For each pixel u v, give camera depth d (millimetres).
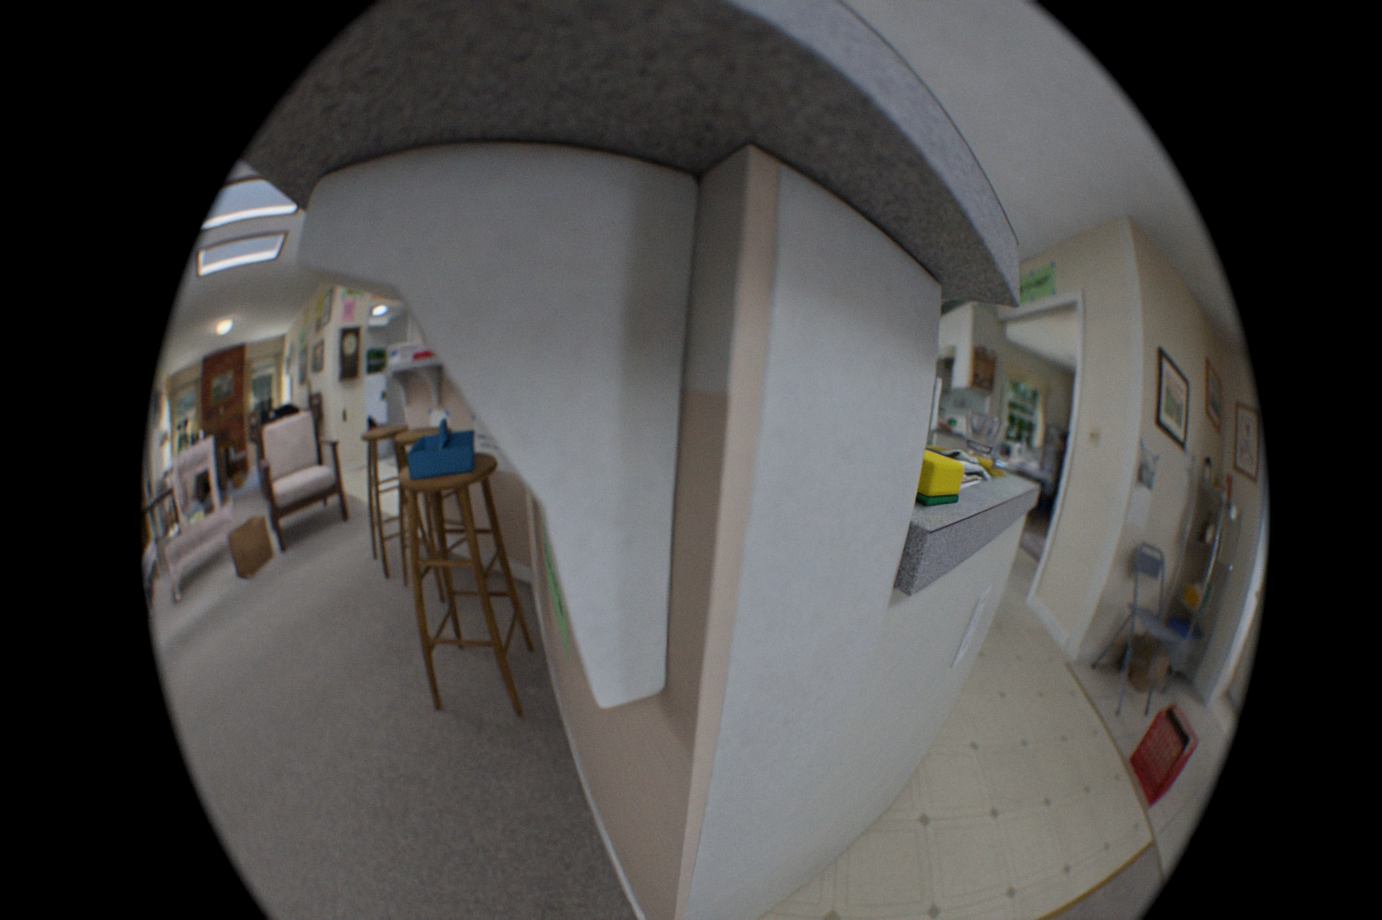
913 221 96
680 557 137
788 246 93
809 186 89
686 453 126
